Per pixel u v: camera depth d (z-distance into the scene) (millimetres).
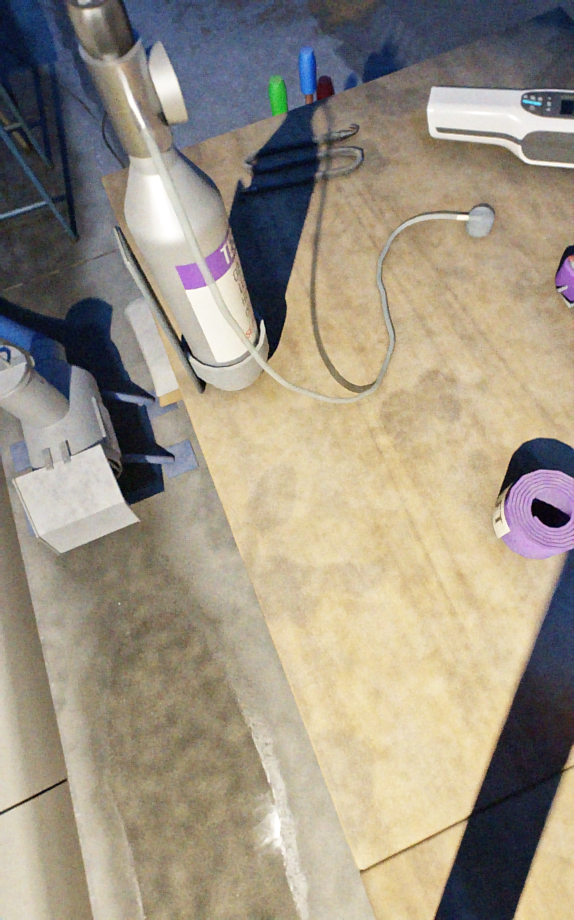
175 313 419
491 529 475
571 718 418
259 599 465
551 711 421
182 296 386
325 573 469
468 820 399
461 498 486
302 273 587
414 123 659
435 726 422
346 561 472
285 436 518
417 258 585
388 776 411
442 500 487
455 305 561
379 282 577
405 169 633
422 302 564
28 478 1126
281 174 641
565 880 383
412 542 475
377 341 550
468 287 568
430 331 551
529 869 386
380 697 431
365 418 520
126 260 351
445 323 553
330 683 437
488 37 704
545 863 387
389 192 622
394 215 609
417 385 530
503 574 460
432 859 391
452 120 593
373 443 510
